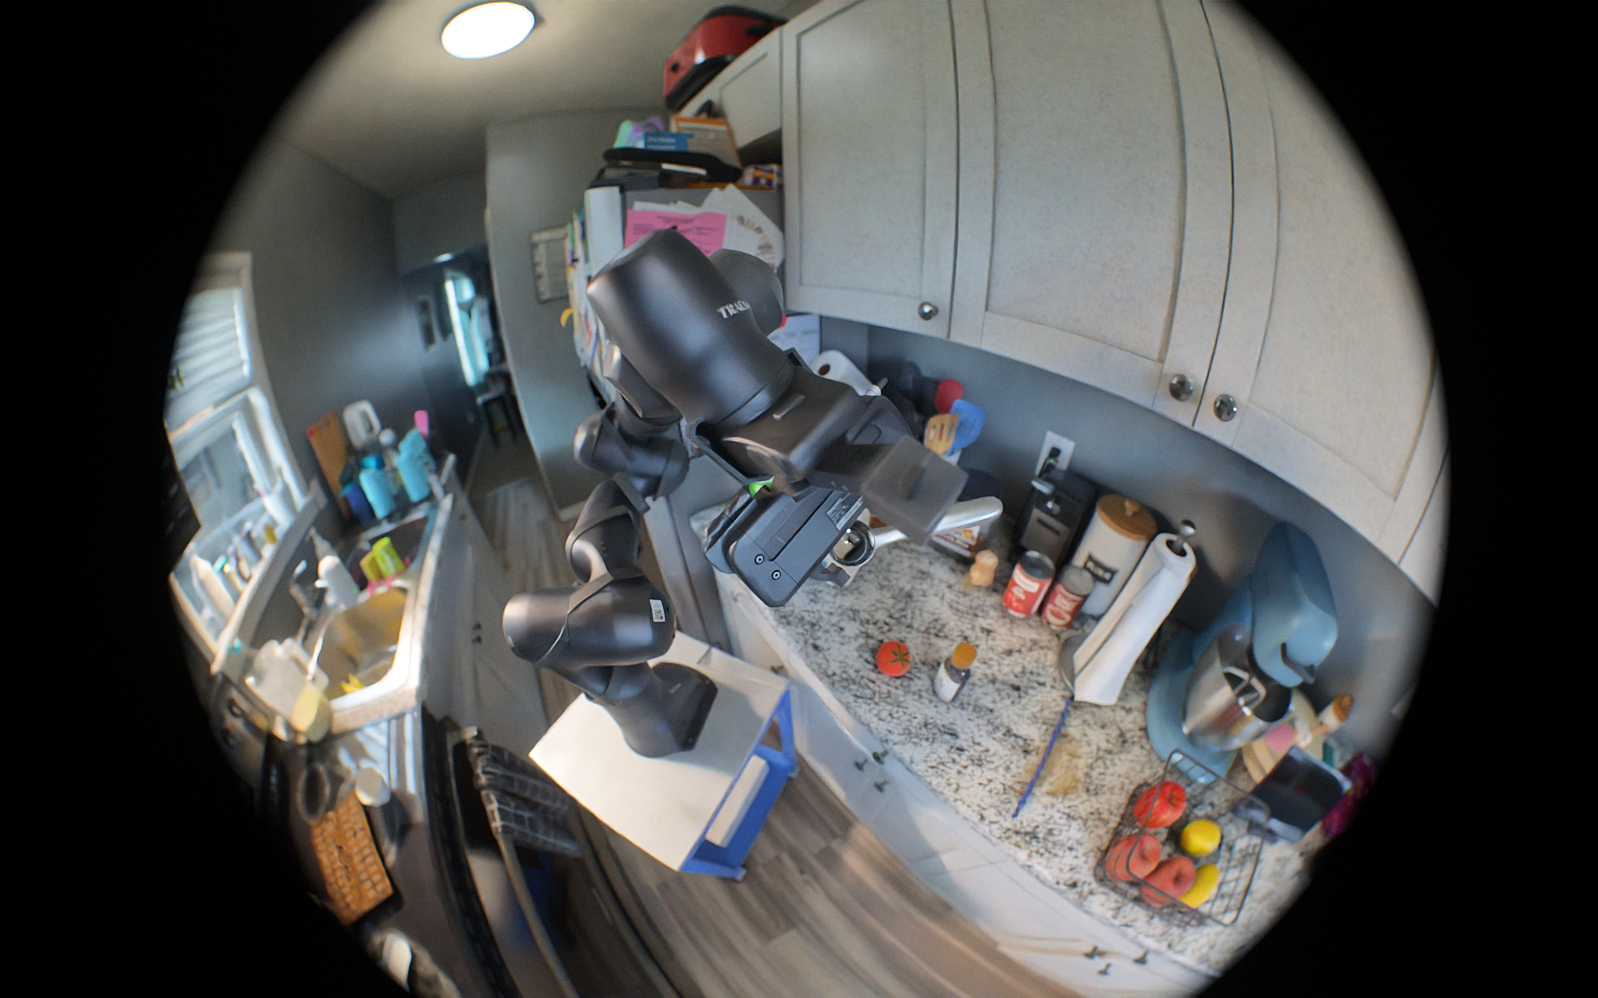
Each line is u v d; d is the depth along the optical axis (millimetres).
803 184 672
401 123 532
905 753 454
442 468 1155
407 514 911
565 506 2364
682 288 200
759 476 285
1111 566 566
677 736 575
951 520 353
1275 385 193
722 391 231
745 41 612
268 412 366
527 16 373
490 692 802
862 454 223
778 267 814
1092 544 601
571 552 504
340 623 501
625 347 218
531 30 469
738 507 282
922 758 444
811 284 776
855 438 312
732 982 446
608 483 623
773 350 248
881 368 1120
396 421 1477
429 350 2157
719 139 740
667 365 217
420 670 469
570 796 609
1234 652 341
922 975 445
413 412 1761
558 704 1271
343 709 304
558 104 1124
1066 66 213
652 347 210
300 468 552
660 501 895
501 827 338
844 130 531
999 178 381
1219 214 176
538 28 477
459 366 3128
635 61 949
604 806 461
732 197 669
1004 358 789
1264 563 311
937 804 486
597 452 590
